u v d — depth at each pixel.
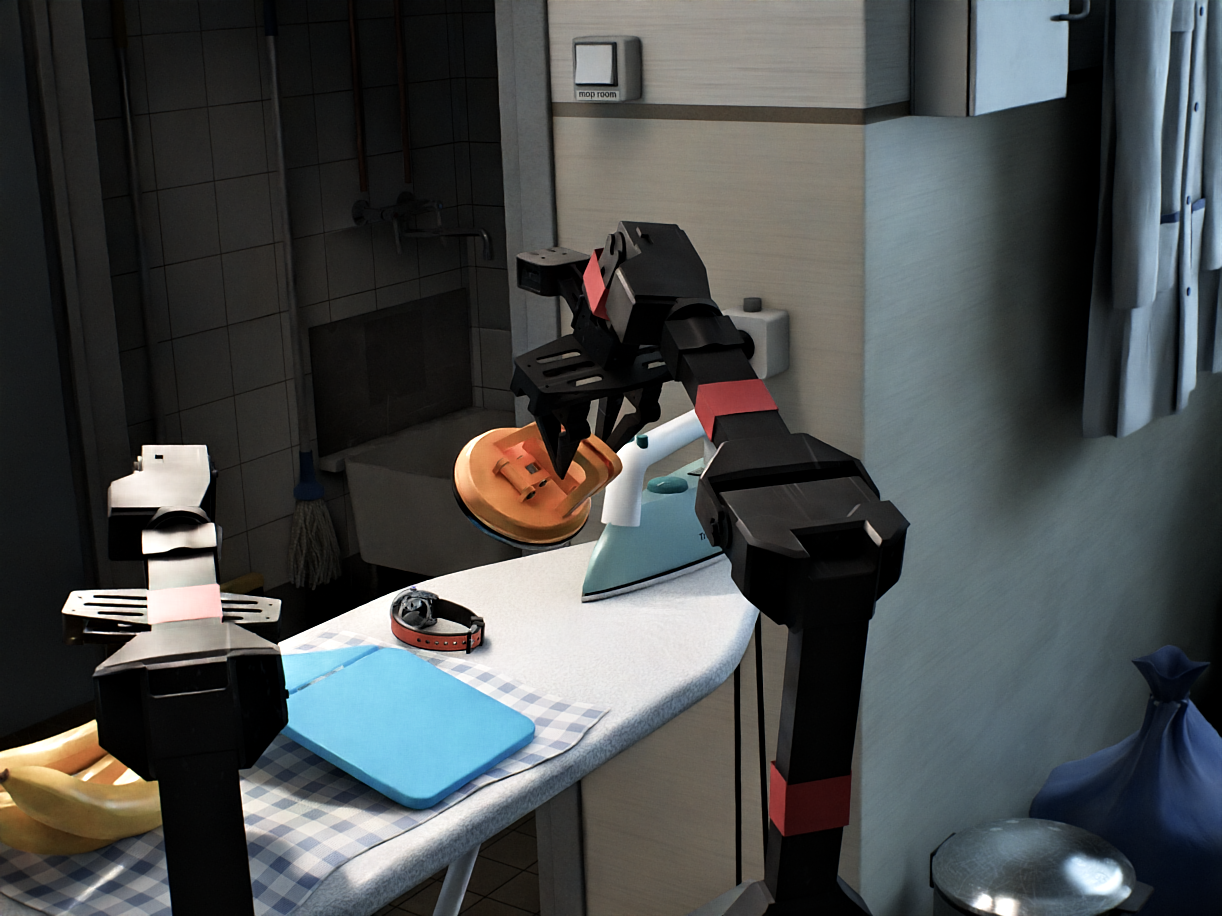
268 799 1.309
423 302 4.154
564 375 1.291
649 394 1.347
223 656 0.926
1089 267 2.519
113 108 3.350
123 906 1.163
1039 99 2.077
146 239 3.400
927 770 2.268
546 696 1.476
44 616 2.827
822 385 1.999
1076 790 2.442
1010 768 2.521
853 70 1.880
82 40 2.796
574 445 1.338
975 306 2.199
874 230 1.941
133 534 1.129
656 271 1.194
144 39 3.388
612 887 2.380
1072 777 2.504
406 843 1.238
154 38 3.408
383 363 4.067
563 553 1.837
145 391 3.508
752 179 1.986
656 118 2.039
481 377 4.349
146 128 3.422
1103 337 2.368
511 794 1.313
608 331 1.287
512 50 2.128
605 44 2.003
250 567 3.814
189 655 0.980
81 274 2.857
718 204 2.019
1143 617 2.955
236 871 0.880
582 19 2.064
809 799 1.046
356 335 3.980
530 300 2.197
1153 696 2.433
